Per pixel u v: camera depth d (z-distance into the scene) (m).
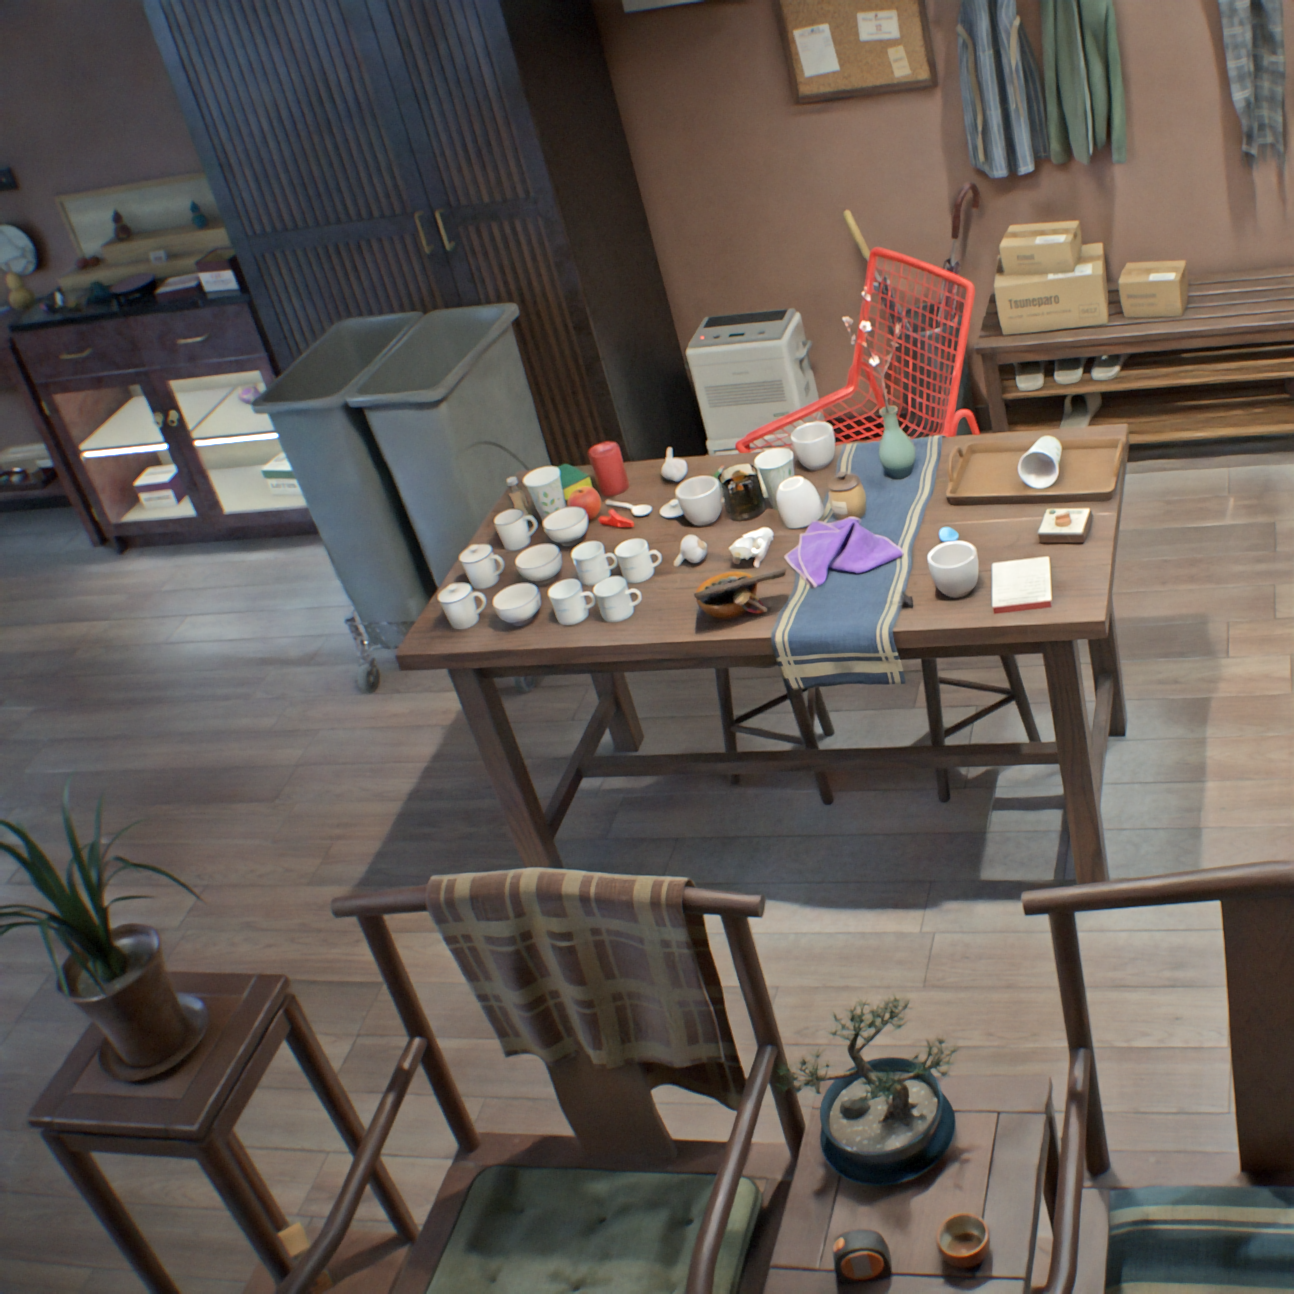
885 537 3.345
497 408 4.334
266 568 5.377
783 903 3.637
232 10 4.265
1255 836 3.541
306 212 4.565
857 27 4.601
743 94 4.782
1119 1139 2.965
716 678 3.847
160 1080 2.384
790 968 3.470
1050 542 3.218
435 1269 2.438
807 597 3.221
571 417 4.787
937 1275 2.134
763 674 4.370
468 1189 2.553
